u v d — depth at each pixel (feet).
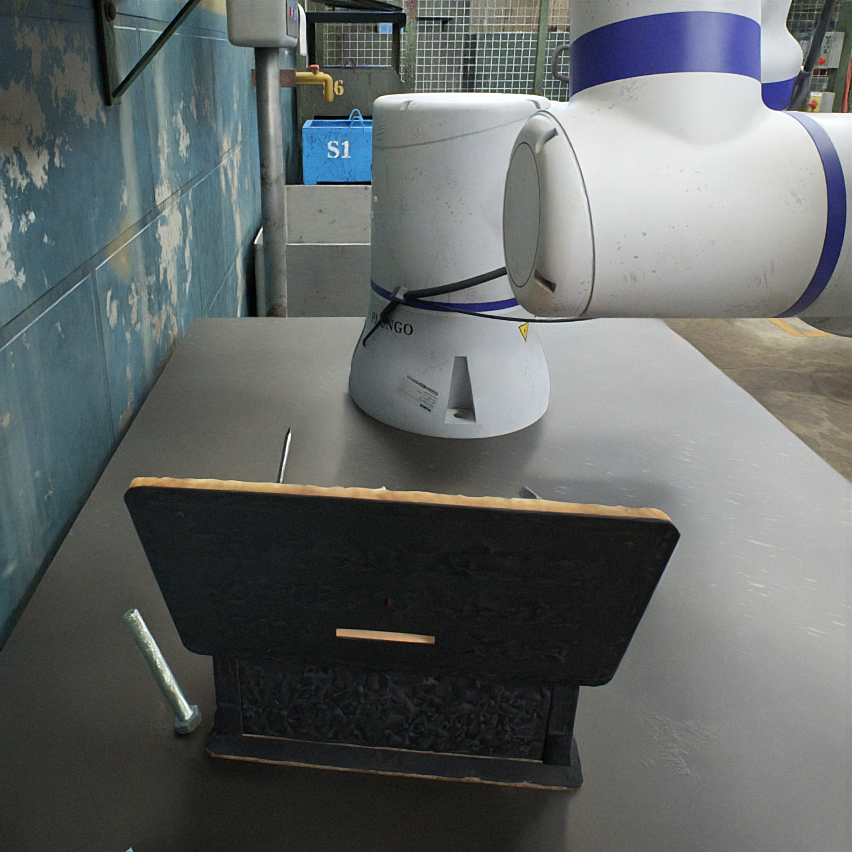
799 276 1.000
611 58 1.037
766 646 1.308
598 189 0.966
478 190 1.867
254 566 0.872
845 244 0.977
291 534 0.821
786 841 1.007
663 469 1.879
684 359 2.556
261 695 1.088
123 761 1.092
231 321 2.902
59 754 1.101
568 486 1.803
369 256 4.779
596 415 2.157
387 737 1.090
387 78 9.142
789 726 1.156
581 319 1.852
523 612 0.880
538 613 0.878
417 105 1.851
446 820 1.009
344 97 9.229
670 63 0.990
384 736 1.090
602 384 2.359
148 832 0.992
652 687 1.225
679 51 0.986
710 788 1.058
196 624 0.987
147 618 1.379
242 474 1.847
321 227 7.053
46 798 1.038
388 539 0.806
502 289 1.978
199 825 1.001
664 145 0.989
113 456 1.932
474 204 1.878
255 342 2.689
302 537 0.822
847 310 1.069
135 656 1.290
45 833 0.995
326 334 2.766
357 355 2.237
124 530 1.633
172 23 2.007
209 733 1.127
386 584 0.869
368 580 0.868
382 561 0.837
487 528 0.774
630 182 0.968
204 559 0.873
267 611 0.942
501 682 1.036
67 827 1.000
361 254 4.774
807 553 1.554
